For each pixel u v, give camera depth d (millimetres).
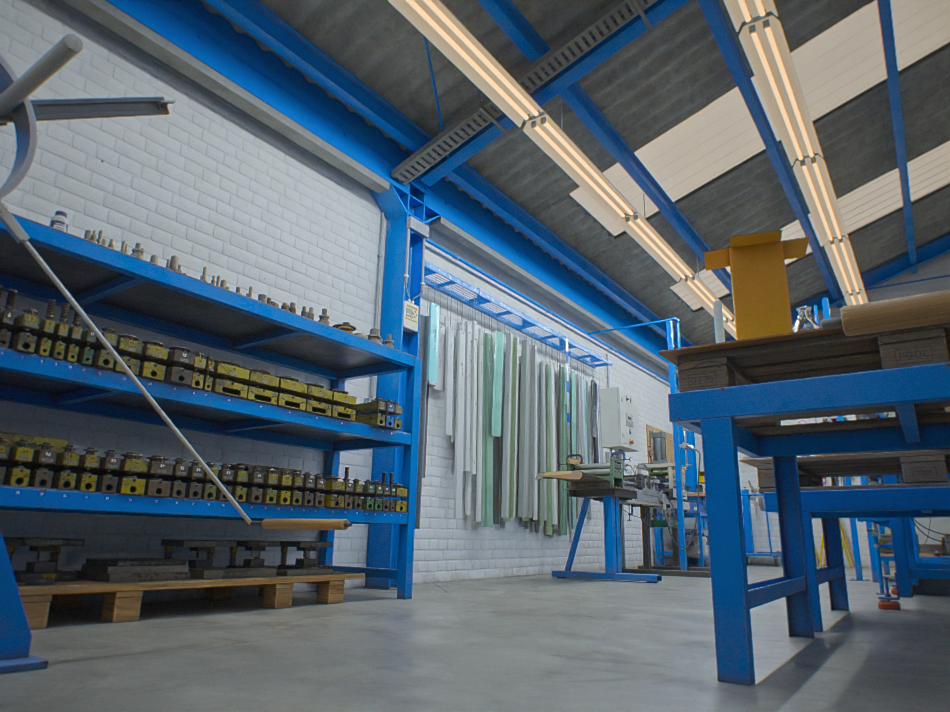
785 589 2003
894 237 8137
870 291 9090
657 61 4650
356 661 1744
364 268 4572
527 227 5692
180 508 2498
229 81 3560
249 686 1429
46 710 1185
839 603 3196
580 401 6859
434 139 4408
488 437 5333
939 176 7221
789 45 4829
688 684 1528
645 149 5603
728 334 9629
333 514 3130
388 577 3553
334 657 1793
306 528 1948
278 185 4021
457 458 4962
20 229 1654
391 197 4676
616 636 2272
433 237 5300
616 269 7124
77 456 2216
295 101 3946
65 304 2257
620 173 5814
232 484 2986
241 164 3809
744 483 9481
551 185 5617
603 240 6603
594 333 7327
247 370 2827
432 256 5258
